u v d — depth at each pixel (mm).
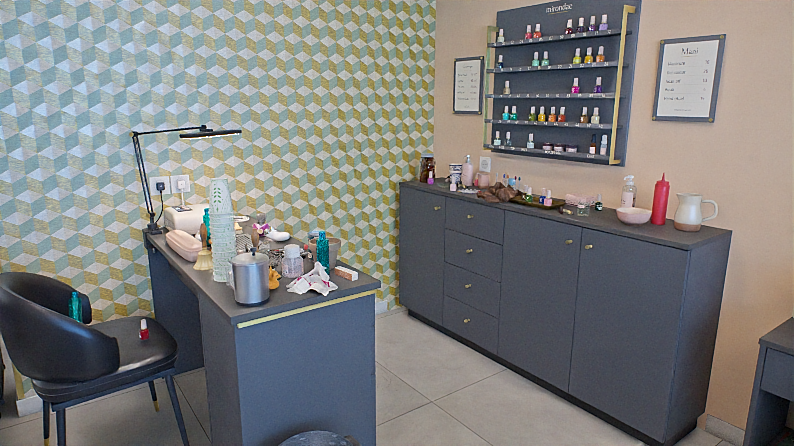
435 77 3213
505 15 2685
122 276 2362
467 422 2191
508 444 2052
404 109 3128
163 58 2298
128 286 2385
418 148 3247
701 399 2082
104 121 2208
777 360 1573
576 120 2426
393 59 3016
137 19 2211
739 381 2010
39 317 1542
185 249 1882
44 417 1963
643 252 1897
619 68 2143
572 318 2192
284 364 1547
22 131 2047
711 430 2112
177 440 2071
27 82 2028
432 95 3236
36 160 2091
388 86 3030
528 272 2356
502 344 2553
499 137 2829
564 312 2221
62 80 2094
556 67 2382
